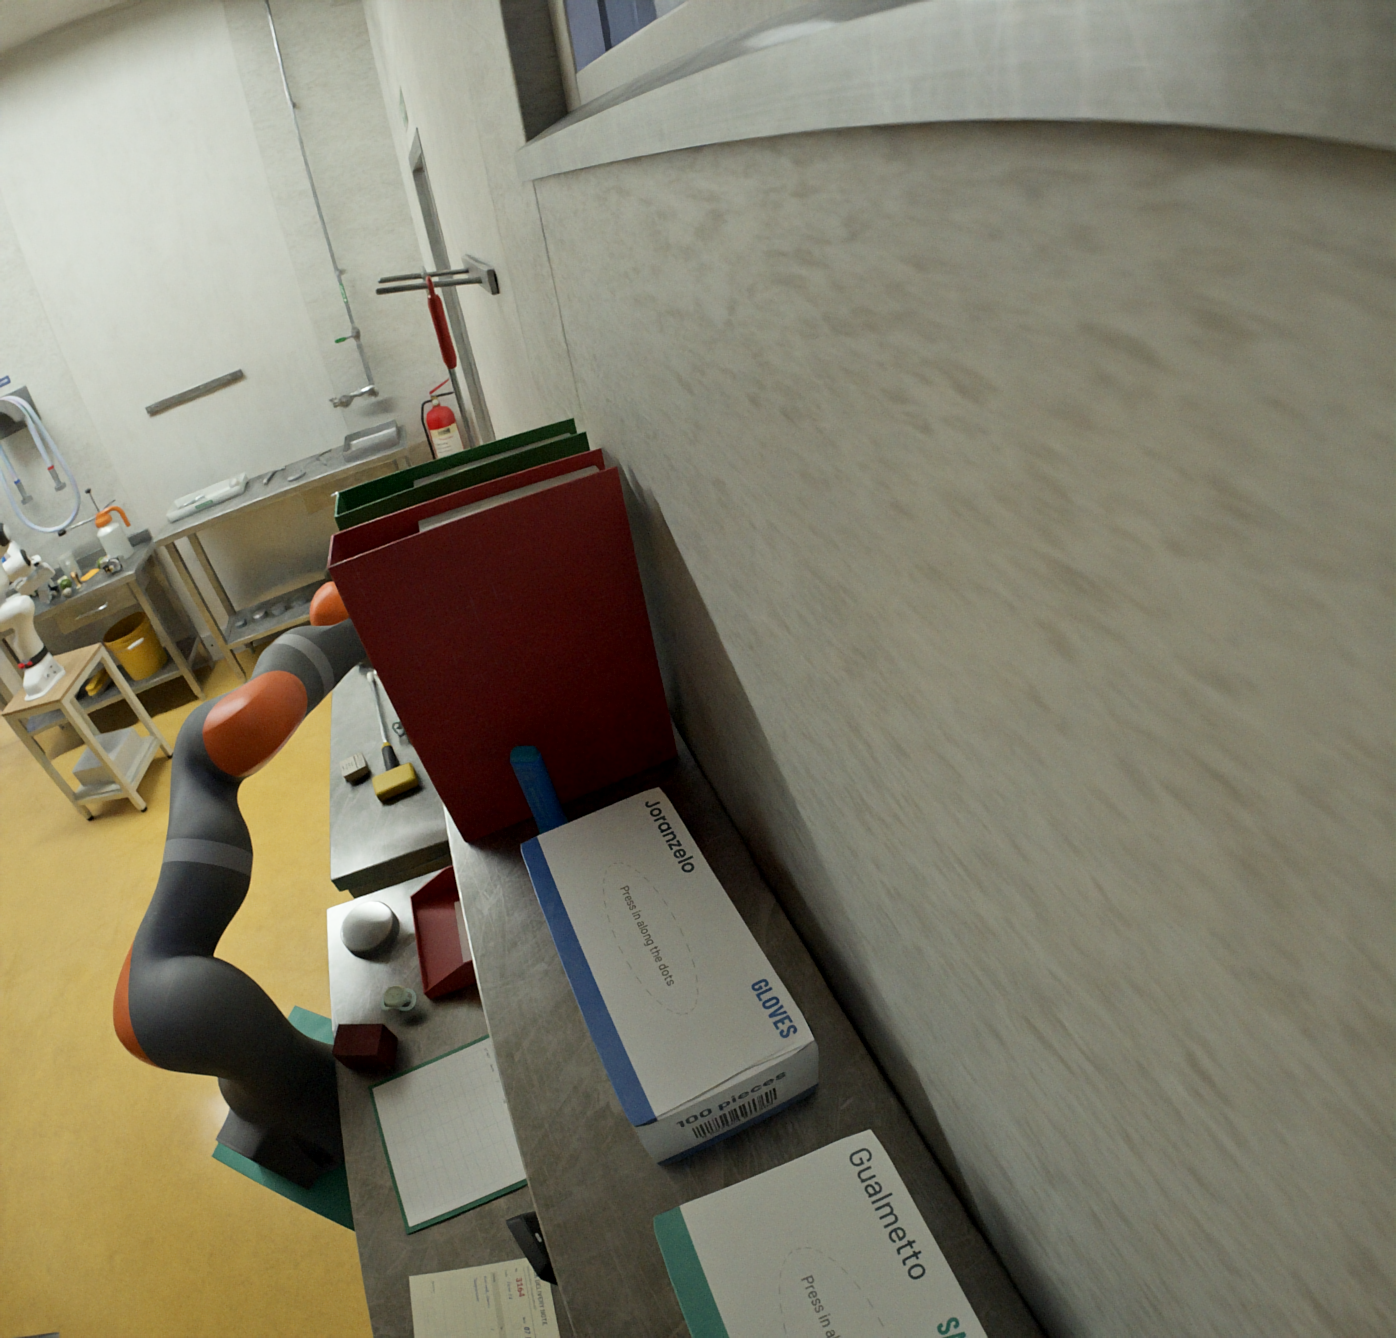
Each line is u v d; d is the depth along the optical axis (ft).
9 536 7.372
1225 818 0.445
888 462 0.730
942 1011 1.064
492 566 1.736
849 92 0.484
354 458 10.041
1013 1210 1.003
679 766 2.308
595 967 1.467
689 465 1.376
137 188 7.610
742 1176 1.332
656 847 1.702
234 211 8.413
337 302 9.777
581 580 1.864
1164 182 0.324
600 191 1.283
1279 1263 0.434
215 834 2.959
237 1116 2.940
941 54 0.383
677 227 1.008
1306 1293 0.401
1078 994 0.686
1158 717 0.487
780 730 1.402
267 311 9.408
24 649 7.551
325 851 8.073
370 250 9.549
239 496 9.871
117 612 10.736
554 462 1.826
